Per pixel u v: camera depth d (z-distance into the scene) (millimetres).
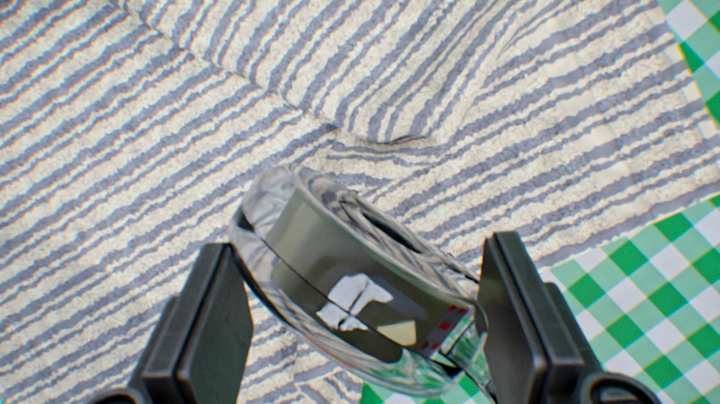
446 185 306
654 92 280
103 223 347
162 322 99
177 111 326
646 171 287
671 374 305
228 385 102
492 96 294
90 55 330
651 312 301
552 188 296
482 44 261
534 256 304
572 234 298
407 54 290
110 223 346
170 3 304
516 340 89
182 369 81
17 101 343
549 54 286
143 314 352
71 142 342
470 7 286
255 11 293
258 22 293
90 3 325
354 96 285
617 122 285
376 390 337
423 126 262
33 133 345
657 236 295
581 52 283
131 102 330
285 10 290
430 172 306
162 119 329
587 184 293
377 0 296
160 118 329
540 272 304
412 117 263
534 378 80
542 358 79
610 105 285
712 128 278
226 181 328
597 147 289
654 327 302
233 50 299
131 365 359
